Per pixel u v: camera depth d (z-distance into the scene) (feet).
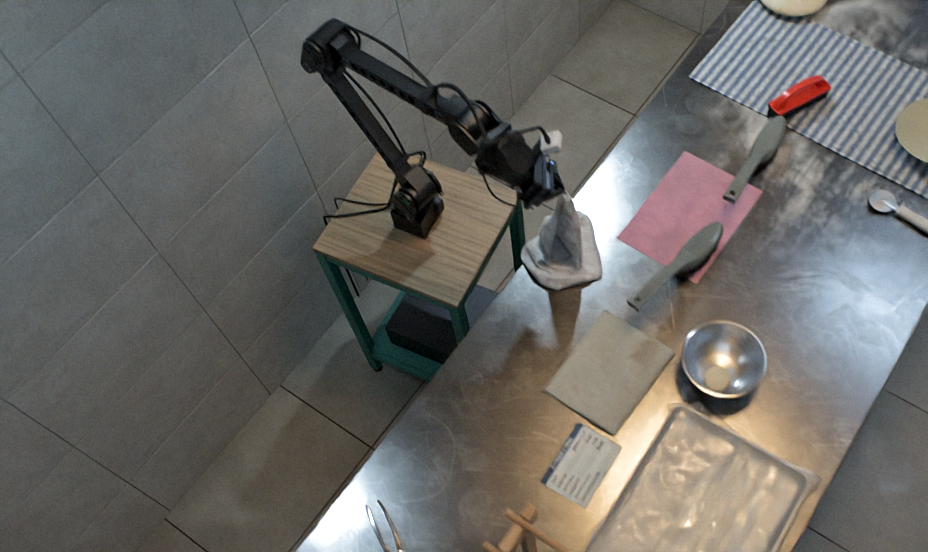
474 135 5.266
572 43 11.072
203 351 7.724
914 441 8.606
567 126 10.567
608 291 6.228
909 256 6.263
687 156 6.738
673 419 5.737
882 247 6.306
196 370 7.775
